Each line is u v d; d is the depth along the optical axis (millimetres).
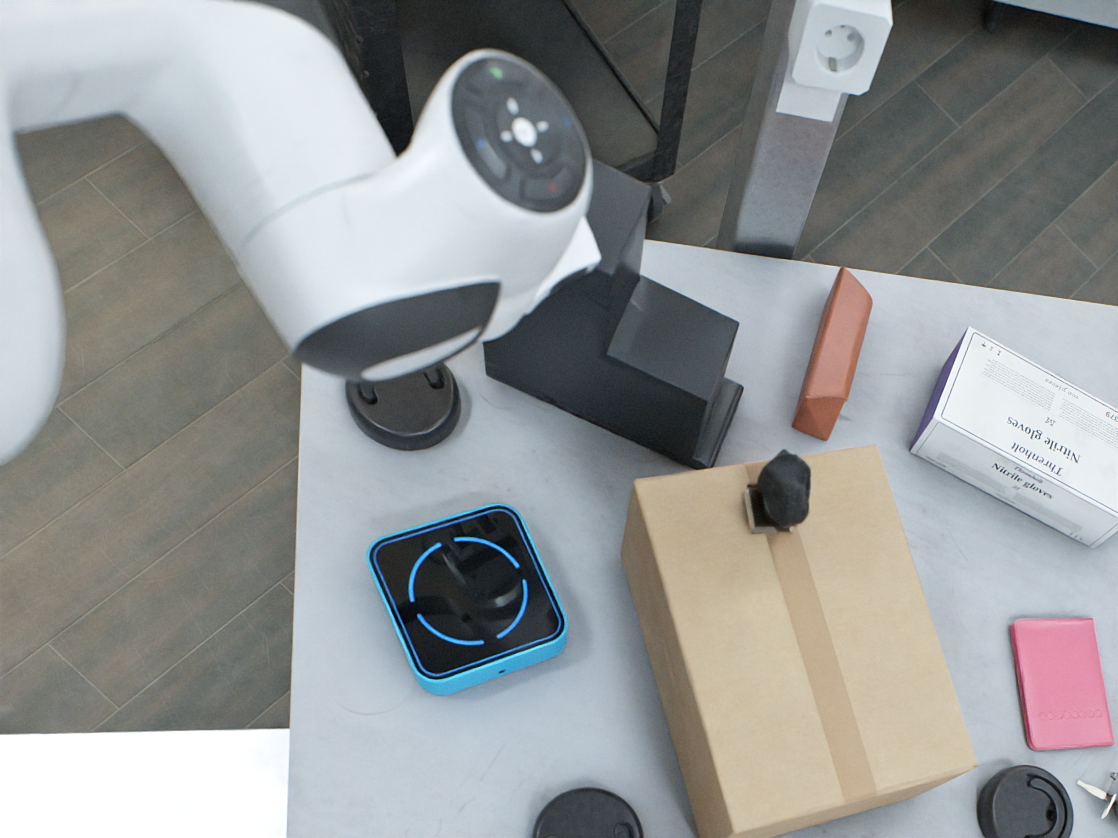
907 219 2043
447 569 814
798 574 781
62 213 1601
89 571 1512
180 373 1602
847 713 771
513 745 841
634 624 889
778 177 911
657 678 870
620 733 867
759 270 993
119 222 1622
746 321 978
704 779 785
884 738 777
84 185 1618
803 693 765
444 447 874
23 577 1487
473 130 427
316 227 434
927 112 2110
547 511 887
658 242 969
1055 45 2243
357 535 839
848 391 932
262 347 1645
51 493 1518
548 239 472
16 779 834
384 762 811
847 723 770
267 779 885
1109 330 1097
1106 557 1039
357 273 443
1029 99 2192
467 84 426
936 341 1033
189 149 427
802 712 762
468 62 428
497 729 840
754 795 740
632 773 863
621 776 860
